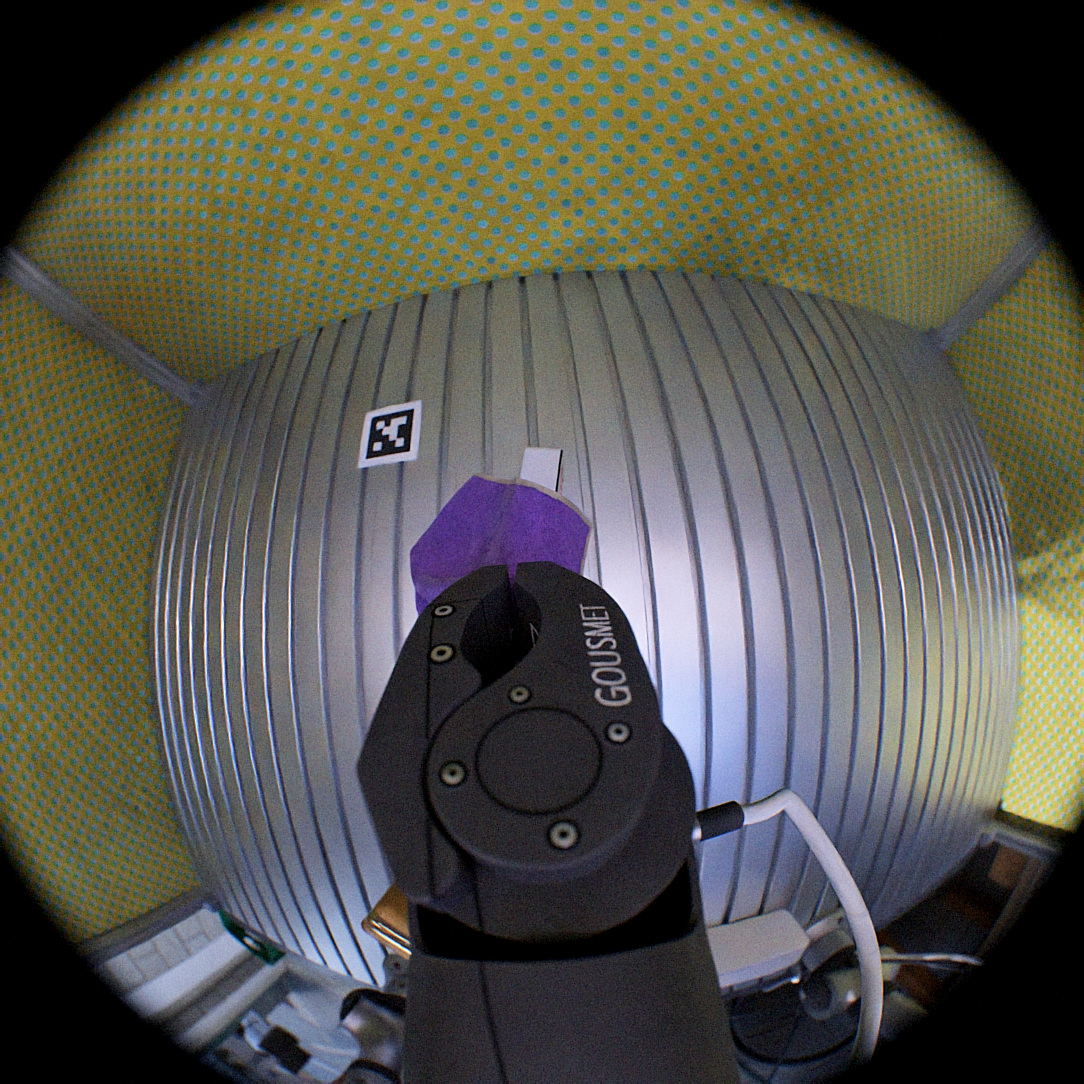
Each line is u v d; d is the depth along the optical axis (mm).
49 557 156
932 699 204
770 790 223
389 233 273
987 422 229
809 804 211
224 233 185
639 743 56
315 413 357
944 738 187
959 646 208
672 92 109
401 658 82
